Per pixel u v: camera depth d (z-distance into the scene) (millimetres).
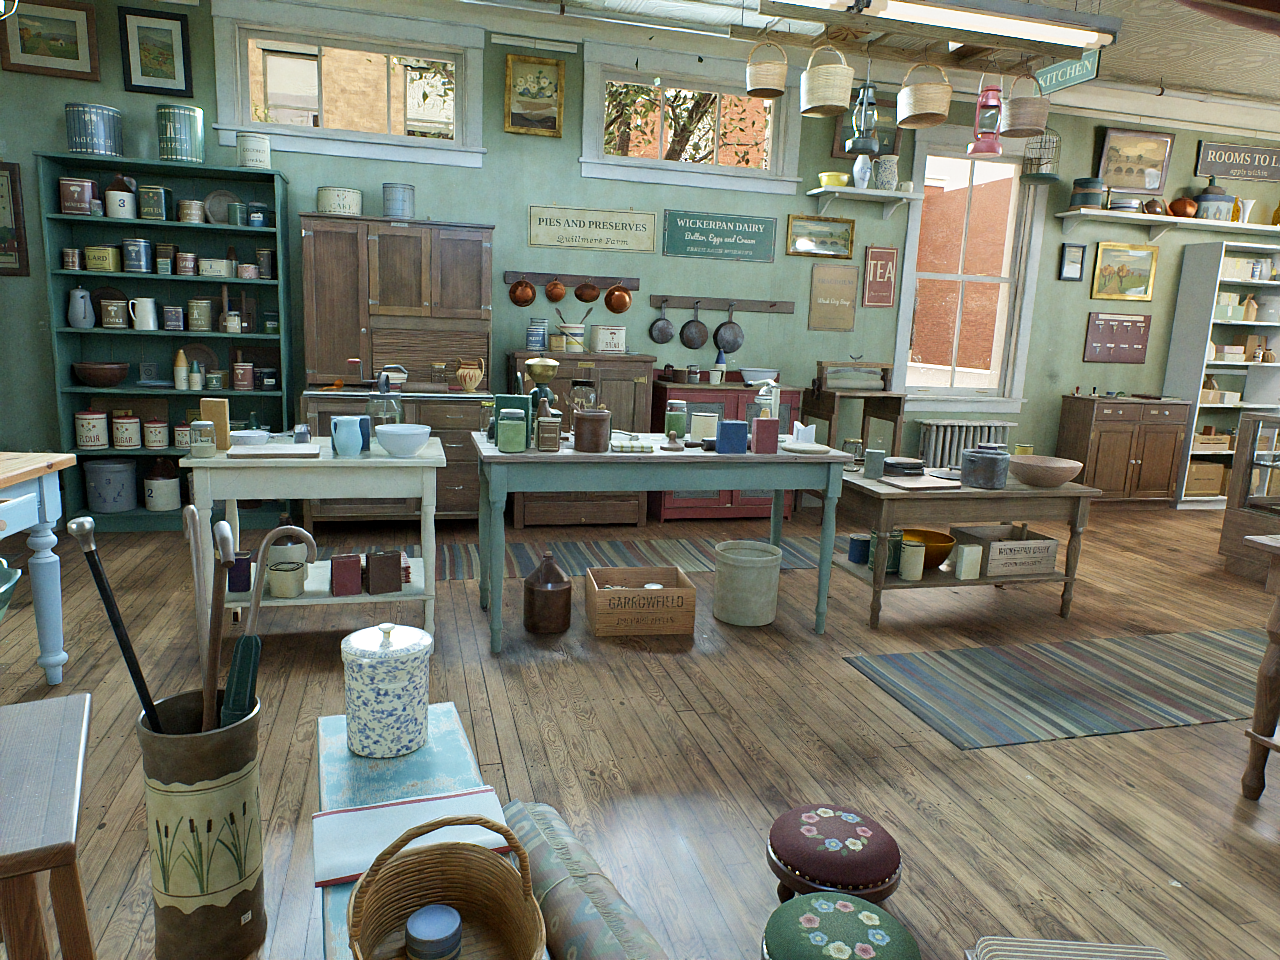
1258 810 2412
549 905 1712
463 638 3438
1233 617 4127
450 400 4876
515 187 5341
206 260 4685
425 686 1650
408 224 4919
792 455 3430
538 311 5522
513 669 3157
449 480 4943
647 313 5707
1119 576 4764
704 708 2904
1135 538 5708
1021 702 3049
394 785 1523
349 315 4921
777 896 1960
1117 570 4888
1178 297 6739
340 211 4837
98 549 4444
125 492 4839
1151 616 4089
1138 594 4438
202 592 1739
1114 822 2321
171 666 3056
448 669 3133
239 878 1673
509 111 5218
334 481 3061
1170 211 6373
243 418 5160
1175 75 5896
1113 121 6323
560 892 1718
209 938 1653
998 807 2371
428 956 1083
